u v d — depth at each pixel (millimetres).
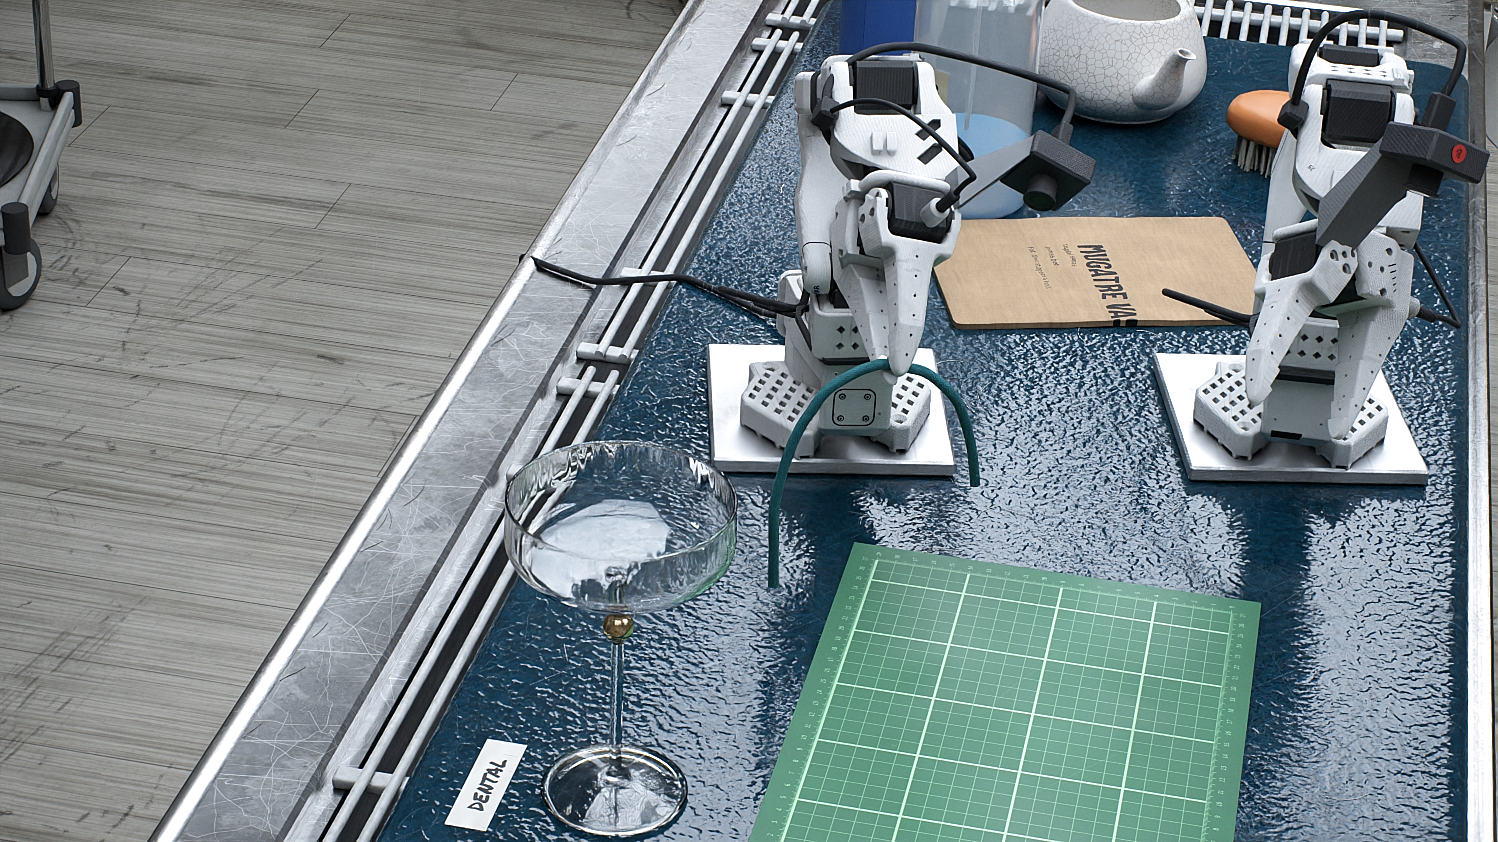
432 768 1405
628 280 1894
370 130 4340
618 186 2053
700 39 2295
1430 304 1882
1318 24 2398
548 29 4712
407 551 1627
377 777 1458
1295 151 1458
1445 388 1783
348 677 1519
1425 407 1761
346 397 3639
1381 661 1520
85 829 2869
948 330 1822
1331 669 1512
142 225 4033
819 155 1640
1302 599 1569
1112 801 1402
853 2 2055
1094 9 2171
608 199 2034
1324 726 1467
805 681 1478
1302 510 1650
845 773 1412
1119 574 1583
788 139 2064
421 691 1568
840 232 1481
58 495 3408
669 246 2061
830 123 1491
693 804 1389
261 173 4195
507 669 1480
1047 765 1425
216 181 4165
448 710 1450
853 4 2055
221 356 3717
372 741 1496
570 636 1508
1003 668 1496
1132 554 1601
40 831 2864
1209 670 1502
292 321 3807
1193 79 2094
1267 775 1429
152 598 3229
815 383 1690
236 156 4241
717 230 1931
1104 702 1473
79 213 4057
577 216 2008
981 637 1520
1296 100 1437
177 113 4364
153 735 3009
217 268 3929
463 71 4548
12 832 2860
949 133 1493
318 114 4383
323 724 1482
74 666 3110
